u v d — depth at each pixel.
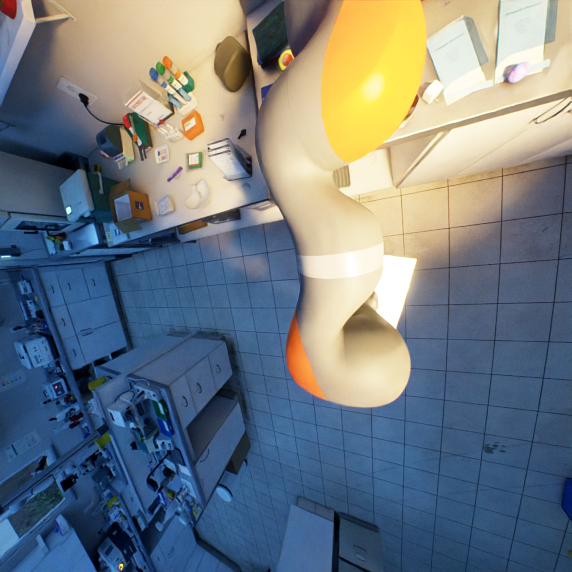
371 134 0.175
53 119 0.858
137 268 2.577
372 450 1.690
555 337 1.041
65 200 0.989
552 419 1.115
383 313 0.627
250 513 2.768
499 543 1.388
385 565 1.915
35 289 2.070
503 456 1.267
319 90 0.156
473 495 1.402
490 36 0.387
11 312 2.143
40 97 0.740
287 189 0.236
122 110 0.887
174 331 2.512
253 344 1.994
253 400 2.176
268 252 1.711
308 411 1.891
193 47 0.666
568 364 1.038
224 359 1.951
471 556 1.504
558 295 1.003
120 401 1.332
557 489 1.168
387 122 0.167
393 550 1.829
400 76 0.138
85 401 2.392
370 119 0.161
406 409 1.490
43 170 1.029
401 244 1.286
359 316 0.348
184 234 1.783
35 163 0.999
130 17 0.547
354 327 0.300
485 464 1.325
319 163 0.218
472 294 1.173
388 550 1.855
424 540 1.659
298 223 0.236
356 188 1.219
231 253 1.871
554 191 0.932
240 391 2.232
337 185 1.238
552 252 0.981
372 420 1.630
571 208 0.918
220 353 1.900
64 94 0.749
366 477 1.776
